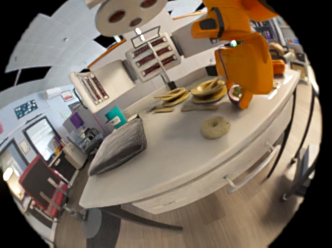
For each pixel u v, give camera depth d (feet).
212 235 1.224
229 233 1.041
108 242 1.696
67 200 4.472
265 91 0.281
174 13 8.265
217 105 0.751
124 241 1.741
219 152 0.453
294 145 1.186
